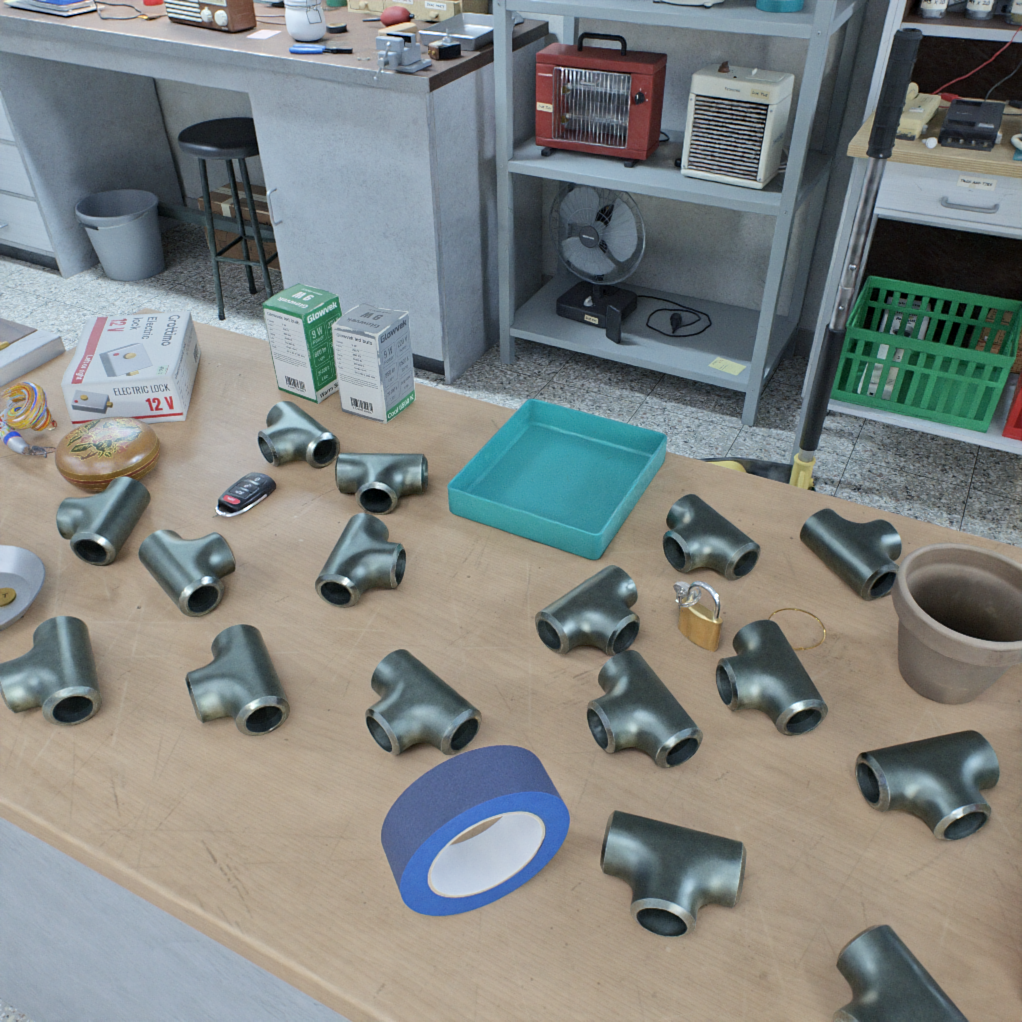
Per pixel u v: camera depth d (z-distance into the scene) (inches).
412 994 23.00
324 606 33.50
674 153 100.88
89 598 33.97
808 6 84.87
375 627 32.66
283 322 42.13
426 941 24.01
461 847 25.12
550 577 34.57
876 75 86.76
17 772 28.18
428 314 105.93
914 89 78.35
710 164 93.14
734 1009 22.68
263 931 24.27
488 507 36.19
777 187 92.60
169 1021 39.08
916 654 28.87
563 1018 22.54
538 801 22.85
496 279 114.39
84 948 38.79
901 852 25.85
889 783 25.82
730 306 115.58
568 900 24.82
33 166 125.65
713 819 26.66
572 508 37.57
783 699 28.14
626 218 104.81
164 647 32.04
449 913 24.17
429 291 103.97
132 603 33.74
